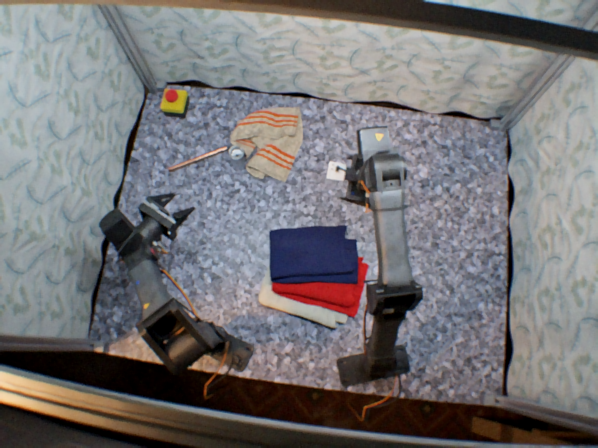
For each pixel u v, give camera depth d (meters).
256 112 1.344
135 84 1.332
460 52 1.088
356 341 1.197
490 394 1.150
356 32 1.081
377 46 1.133
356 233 1.280
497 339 1.190
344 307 1.213
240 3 0.507
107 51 1.126
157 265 0.963
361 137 0.882
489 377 1.162
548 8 0.896
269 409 1.820
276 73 1.305
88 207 1.139
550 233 1.048
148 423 0.402
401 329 1.204
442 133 1.364
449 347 1.187
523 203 1.215
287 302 1.215
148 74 1.326
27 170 0.866
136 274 0.915
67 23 0.932
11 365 1.872
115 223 0.974
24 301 0.903
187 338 0.813
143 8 1.092
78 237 1.133
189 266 1.260
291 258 1.223
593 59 0.495
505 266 1.246
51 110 0.927
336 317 1.204
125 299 1.236
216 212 1.303
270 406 1.823
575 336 0.883
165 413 0.398
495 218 1.286
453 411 1.803
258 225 1.291
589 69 0.925
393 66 1.213
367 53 1.161
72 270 1.110
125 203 1.315
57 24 0.897
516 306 1.172
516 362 1.136
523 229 1.195
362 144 0.882
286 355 1.190
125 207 1.312
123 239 0.997
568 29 0.493
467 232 1.276
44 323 0.982
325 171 1.334
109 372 1.866
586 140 0.931
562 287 0.952
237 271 1.255
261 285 1.243
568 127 0.999
